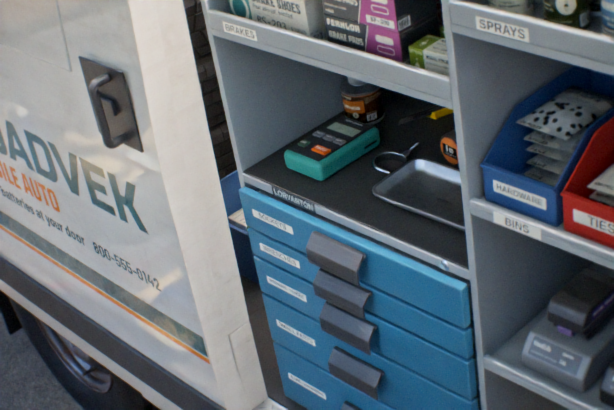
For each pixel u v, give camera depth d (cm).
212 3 201.8
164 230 217.9
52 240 267.4
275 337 236.8
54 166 244.7
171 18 203.2
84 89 217.0
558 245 161.7
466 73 162.8
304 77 223.4
